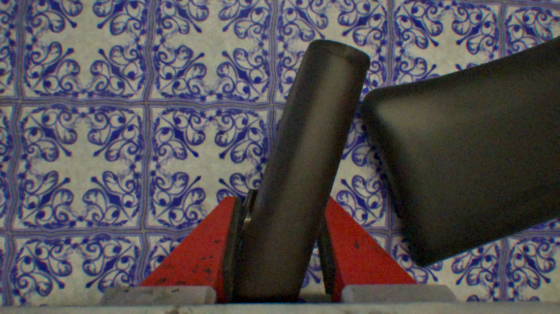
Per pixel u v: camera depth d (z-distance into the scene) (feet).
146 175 0.528
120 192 0.525
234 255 0.305
